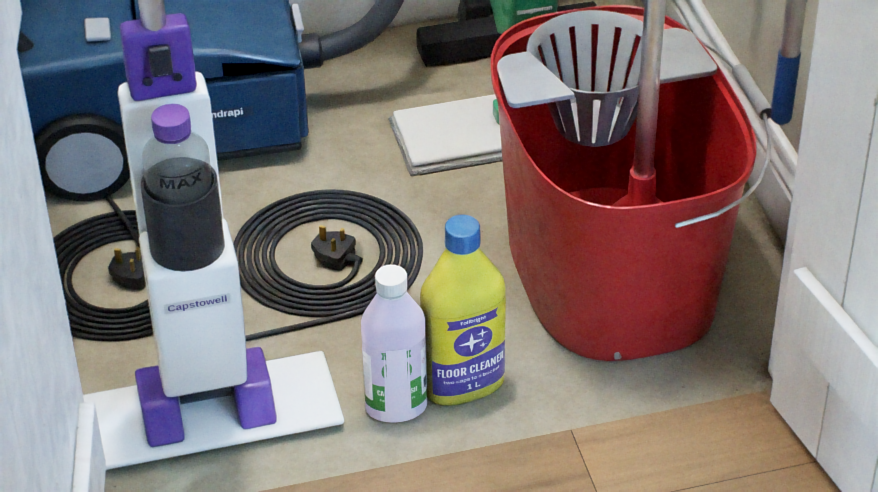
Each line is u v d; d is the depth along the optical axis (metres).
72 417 1.901
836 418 2.122
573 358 2.340
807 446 2.207
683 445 2.233
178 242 2.001
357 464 2.218
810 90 2.032
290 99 2.547
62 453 1.822
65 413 1.857
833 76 1.921
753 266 2.458
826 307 2.039
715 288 2.304
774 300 2.411
